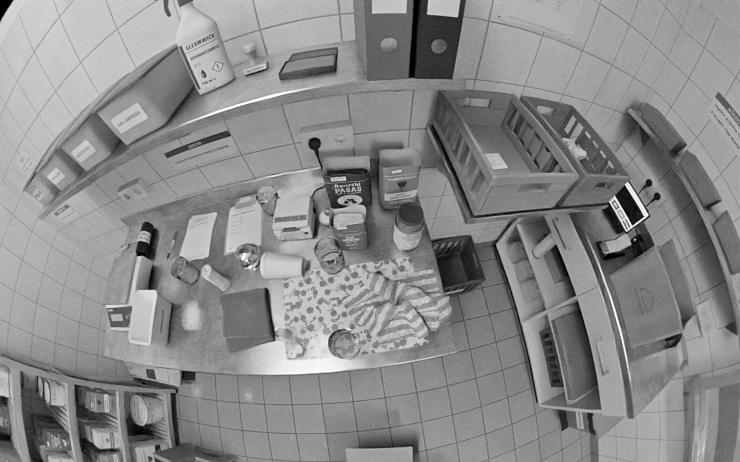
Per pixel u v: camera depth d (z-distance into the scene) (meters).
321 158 0.846
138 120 0.303
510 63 0.557
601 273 0.737
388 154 0.738
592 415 0.847
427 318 0.677
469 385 1.349
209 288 0.735
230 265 0.776
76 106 0.292
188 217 0.881
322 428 1.238
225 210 0.889
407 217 0.663
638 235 0.732
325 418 1.270
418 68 0.342
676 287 0.472
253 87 0.376
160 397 1.106
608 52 0.431
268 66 0.426
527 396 1.274
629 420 0.725
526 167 0.665
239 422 1.215
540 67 0.555
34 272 0.438
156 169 0.675
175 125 0.343
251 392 1.323
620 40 0.368
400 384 1.373
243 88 0.379
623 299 0.649
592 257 0.786
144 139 0.340
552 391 1.173
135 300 0.605
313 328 0.679
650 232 0.762
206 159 0.718
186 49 0.286
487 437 1.172
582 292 0.854
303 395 1.335
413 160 0.770
